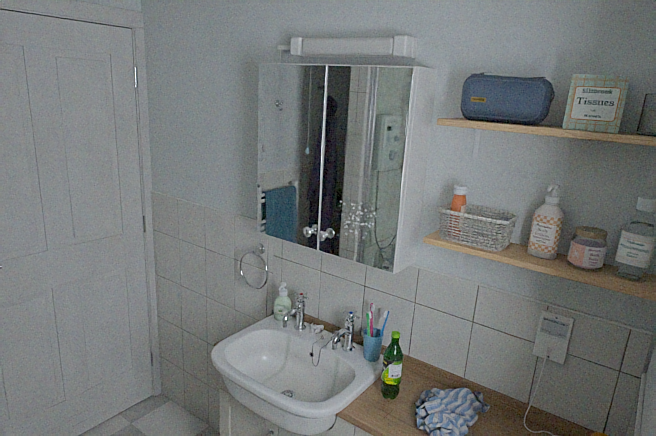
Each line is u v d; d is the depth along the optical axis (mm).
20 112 1853
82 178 2108
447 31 1349
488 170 1357
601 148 1178
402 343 1644
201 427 2472
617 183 1172
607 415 1287
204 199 2155
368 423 1361
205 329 2335
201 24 1944
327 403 1391
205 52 1962
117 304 2387
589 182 1209
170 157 2246
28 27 1813
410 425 1363
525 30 1229
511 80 1169
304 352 1736
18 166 1887
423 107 1363
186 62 2045
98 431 2402
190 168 2171
